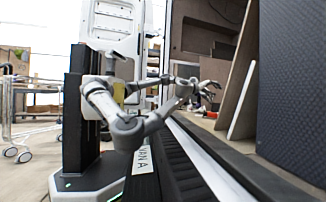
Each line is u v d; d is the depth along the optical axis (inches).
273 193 8.15
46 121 101.42
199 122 29.65
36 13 117.43
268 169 11.06
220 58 59.36
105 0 54.52
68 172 26.44
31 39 116.74
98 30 54.68
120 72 56.09
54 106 101.43
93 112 26.38
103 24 55.34
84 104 25.71
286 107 11.15
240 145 16.56
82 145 27.52
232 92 20.76
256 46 18.73
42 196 29.81
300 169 9.72
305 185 8.96
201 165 15.70
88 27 51.78
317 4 8.94
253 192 8.43
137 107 61.58
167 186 14.72
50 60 123.11
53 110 101.82
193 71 71.05
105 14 55.19
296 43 10.46
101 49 53.42
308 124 9.44
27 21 114.75
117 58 30.65
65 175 26.17
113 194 25.07
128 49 57.21
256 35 17.97
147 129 15.39
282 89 11.57
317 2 8.93
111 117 15.50
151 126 15.85
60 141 64.73
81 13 50.05
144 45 62.36
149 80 43.33
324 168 8.26
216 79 55.85
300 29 10.15
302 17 9.98
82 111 25.92
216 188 11.84
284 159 11.02
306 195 7.85
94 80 21.73
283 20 11.56
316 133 8.90
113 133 12.75
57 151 53.92
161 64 62.51
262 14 13.86
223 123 23.02
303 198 7.61
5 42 108.63
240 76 19.99
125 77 56.88
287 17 11.19
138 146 14.81
